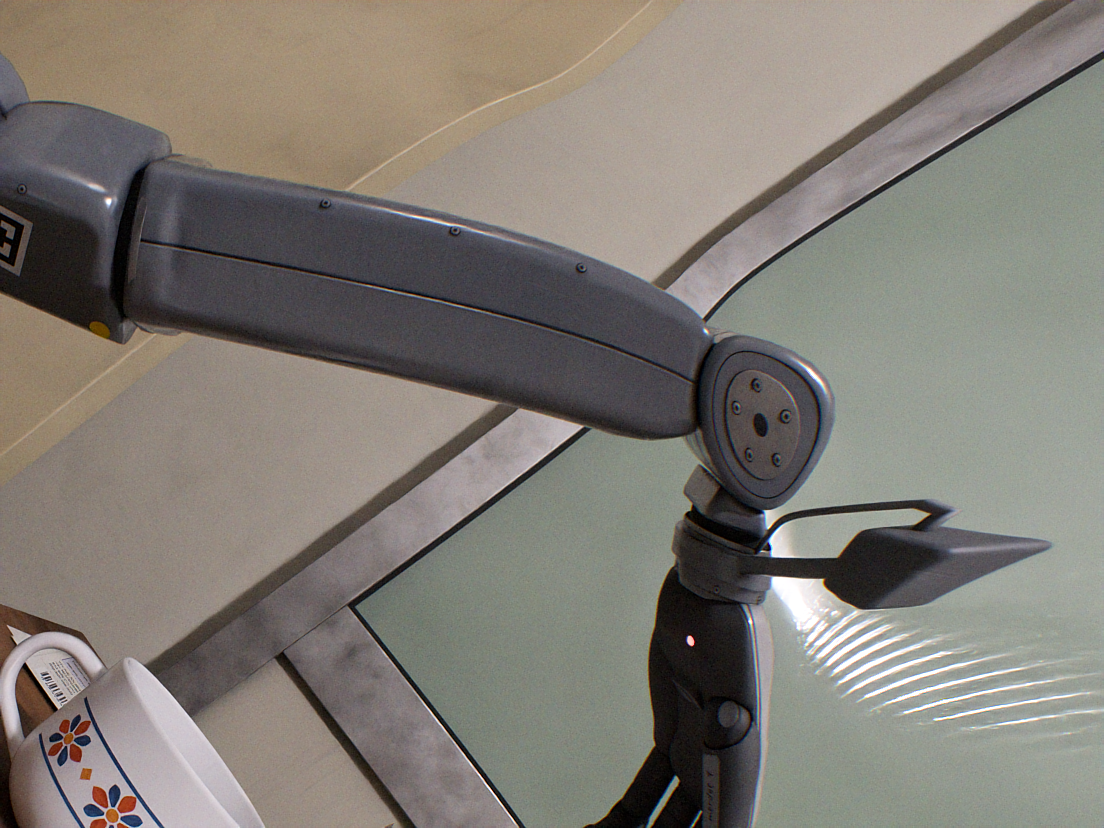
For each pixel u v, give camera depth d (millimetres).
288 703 860
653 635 405
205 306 368
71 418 721
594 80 900
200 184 353
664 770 435
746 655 323
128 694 321
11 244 385
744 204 843
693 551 339
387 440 907
